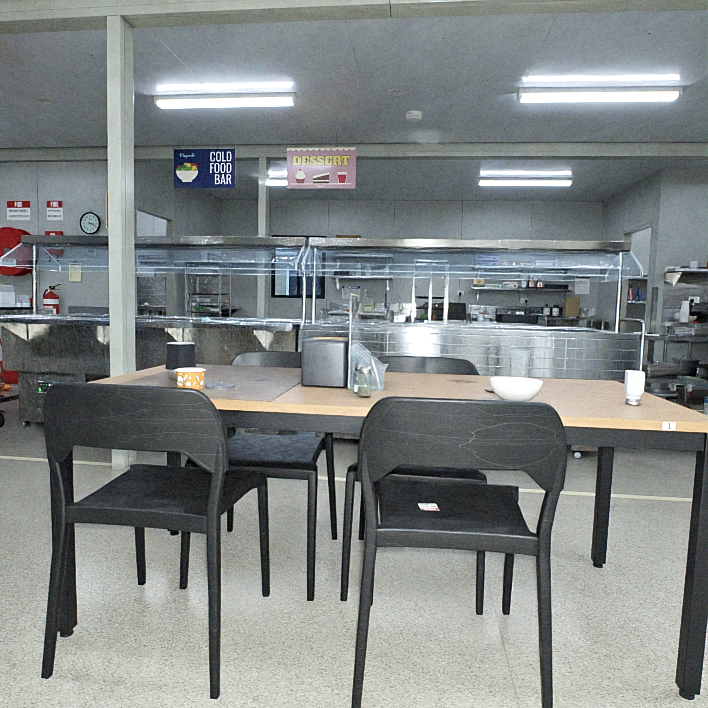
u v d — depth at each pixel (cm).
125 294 322.4
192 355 182.1
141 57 388.6
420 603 187.8
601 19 321.6
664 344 657.2
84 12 306.5
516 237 873.9
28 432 410.8
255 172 727.7
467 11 292.2
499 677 150.5
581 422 139.1
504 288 857.9
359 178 747.6
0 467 324.5
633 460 375.8
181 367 179.4
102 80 430.9
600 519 214.6
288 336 389.7
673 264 654.0
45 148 627.8
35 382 419.0
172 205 743.1
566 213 861.8
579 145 559.9
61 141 601.6
